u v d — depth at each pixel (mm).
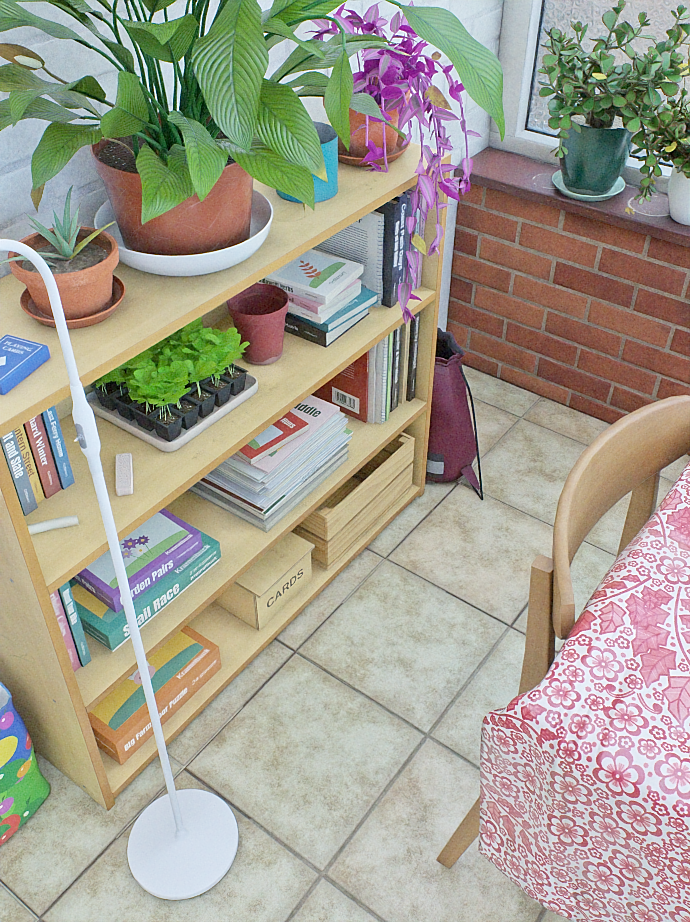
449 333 2237
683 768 890
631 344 2341
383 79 1516
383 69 1506
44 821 1635
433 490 2303
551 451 2423
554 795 975
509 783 1046
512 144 2402
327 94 1080
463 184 1655
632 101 1922
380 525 2156
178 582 1616
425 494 2291
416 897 1538
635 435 1275
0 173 1287
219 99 1017
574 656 992
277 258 1404
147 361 1514
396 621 1982
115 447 1501
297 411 1831
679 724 936
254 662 1897
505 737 996
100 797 1629
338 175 1638
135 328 1250
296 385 1636
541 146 2355
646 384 2378
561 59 2096
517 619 1990
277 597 1921
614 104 1916
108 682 1499
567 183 2198
